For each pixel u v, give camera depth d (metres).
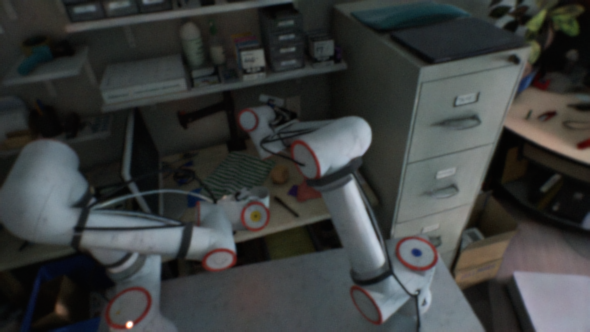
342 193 0.909
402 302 0.970
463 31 1.152
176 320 1.127
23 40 1.256
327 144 0.881
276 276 1.232
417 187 1.333
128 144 1.154
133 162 1.152
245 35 1.424
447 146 1.247
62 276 1.768
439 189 1.379
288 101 1.757
